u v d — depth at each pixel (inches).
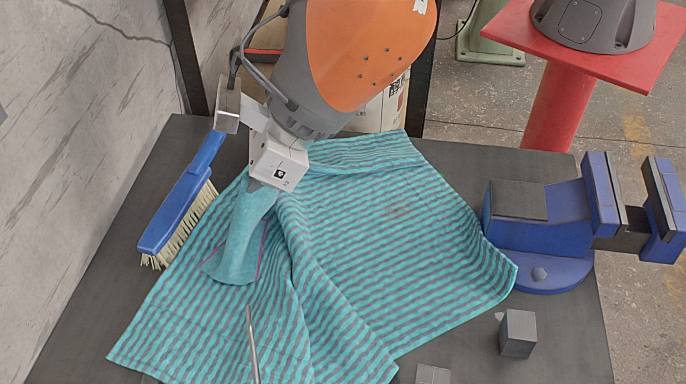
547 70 48.29
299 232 29.15
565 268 29.54
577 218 27.75
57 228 27.71
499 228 29.00
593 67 40.75
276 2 58.37
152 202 33.77
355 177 34.72
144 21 34.14
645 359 61.31
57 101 26.59
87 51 28.56
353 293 29.32
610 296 66.60
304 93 23.00
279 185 25.43
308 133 24.40
